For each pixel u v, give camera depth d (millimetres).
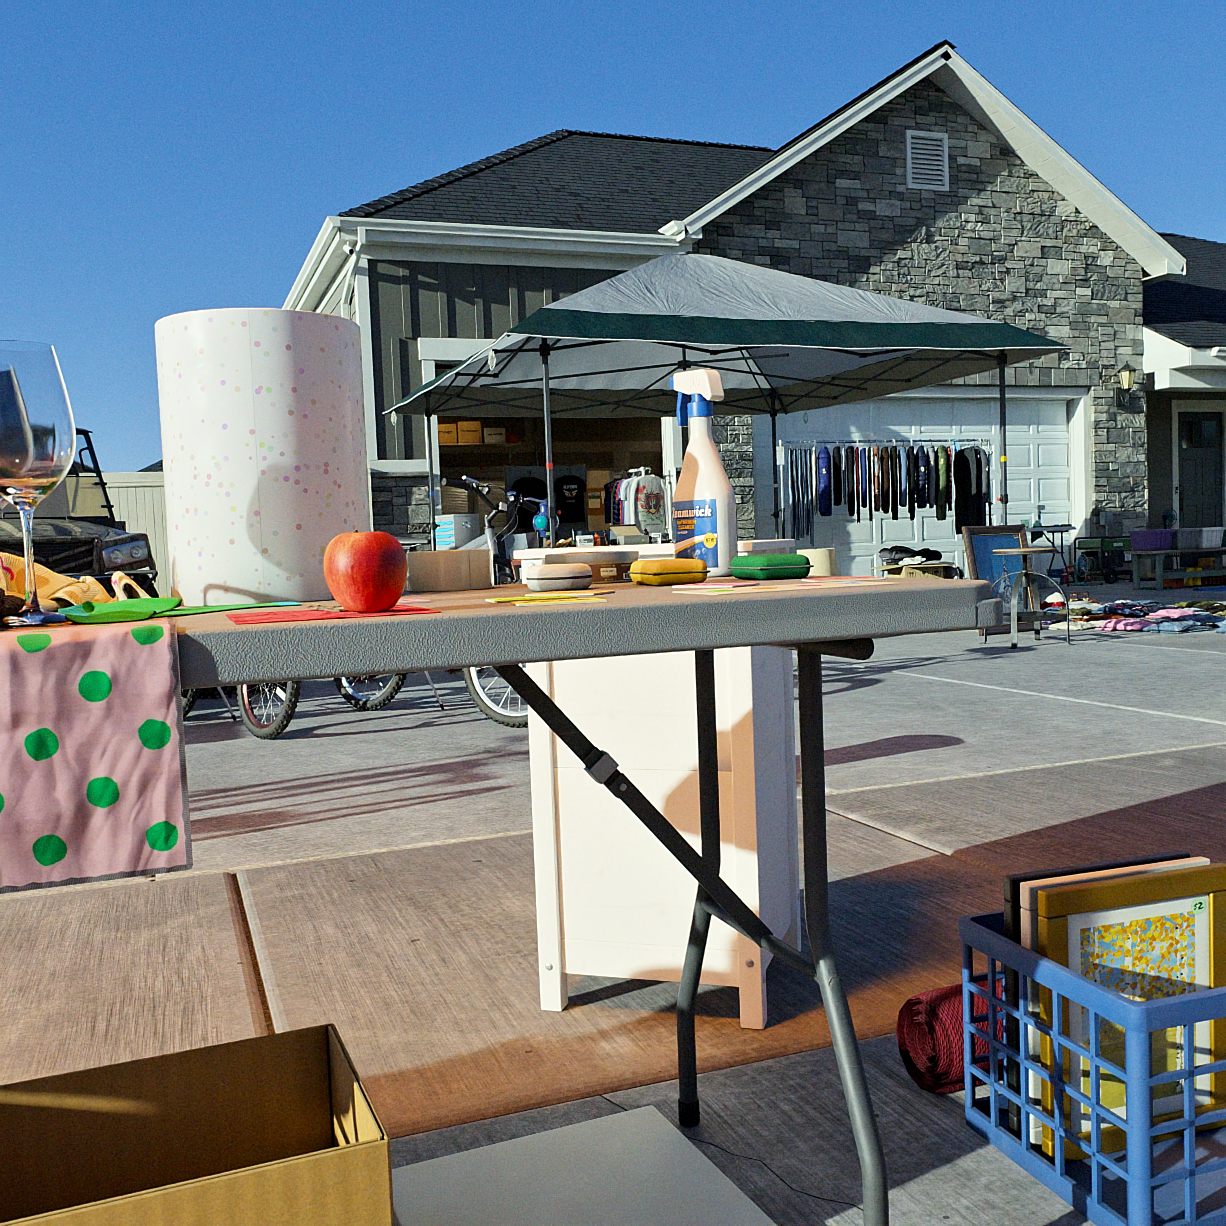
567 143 16366
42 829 840
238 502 1246
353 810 3671
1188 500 18920
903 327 8507
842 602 1065
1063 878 1499
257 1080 1325
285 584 1258
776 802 2133
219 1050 1308
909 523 15371
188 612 1085
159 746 864
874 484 13765
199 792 4044
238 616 1010
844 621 1067
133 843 862
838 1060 1223
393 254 12677
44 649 836
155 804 865
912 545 15399
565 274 13383
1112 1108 1495
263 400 1243
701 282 9126
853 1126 1202
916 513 15400
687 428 13985
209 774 4369
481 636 950
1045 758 4061
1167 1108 1522
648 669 1954
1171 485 18704
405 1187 1454
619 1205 1396
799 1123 1618
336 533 1292
